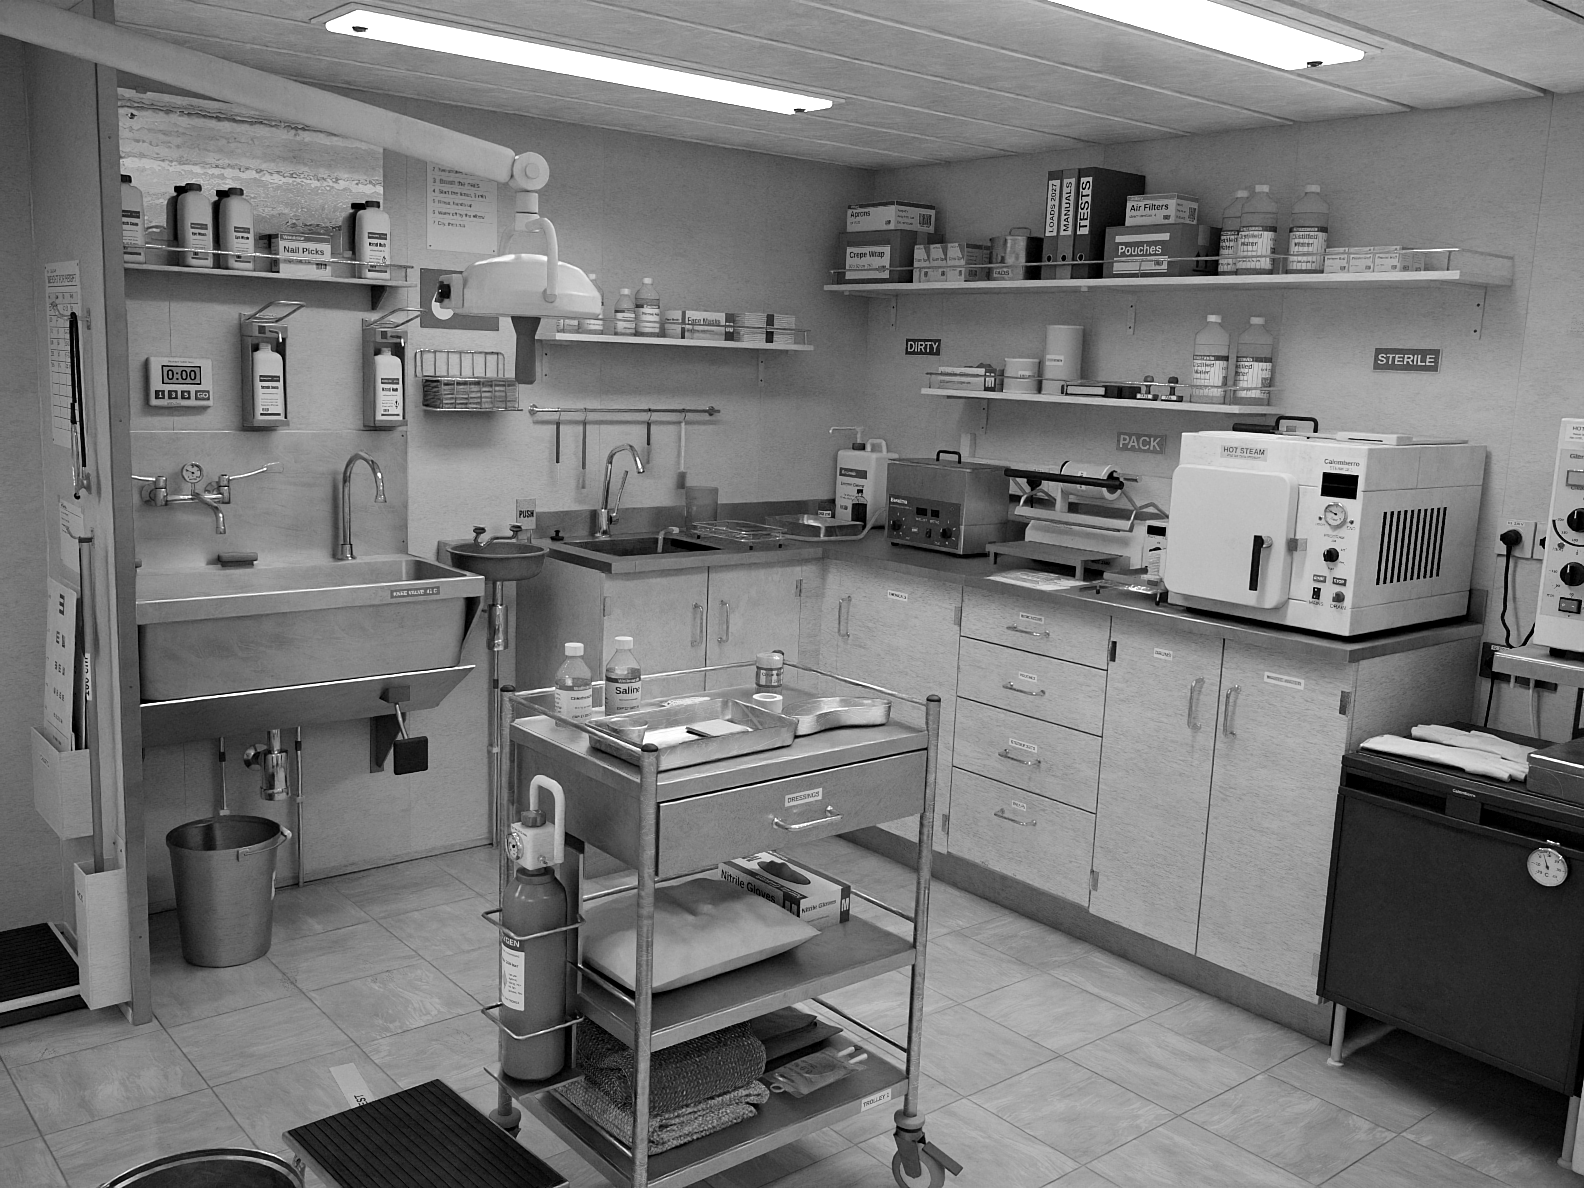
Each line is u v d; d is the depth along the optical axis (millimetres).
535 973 2159
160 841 3620
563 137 4045
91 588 2912
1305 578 3069
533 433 4127
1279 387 3702
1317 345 3611
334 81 3534
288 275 3506
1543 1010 2654
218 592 3503
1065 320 4229
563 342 4004
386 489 3850
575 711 2302
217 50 3207
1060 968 3514
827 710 2439
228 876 3287
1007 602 3718
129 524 2876
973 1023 3202
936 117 3714
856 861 4209
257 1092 2791
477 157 2092
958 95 3399
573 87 3489
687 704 2350
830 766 2256
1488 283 3166
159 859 3625
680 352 4413
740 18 2710
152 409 3450
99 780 2979
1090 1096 2900
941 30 2743
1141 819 3435
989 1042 3115
